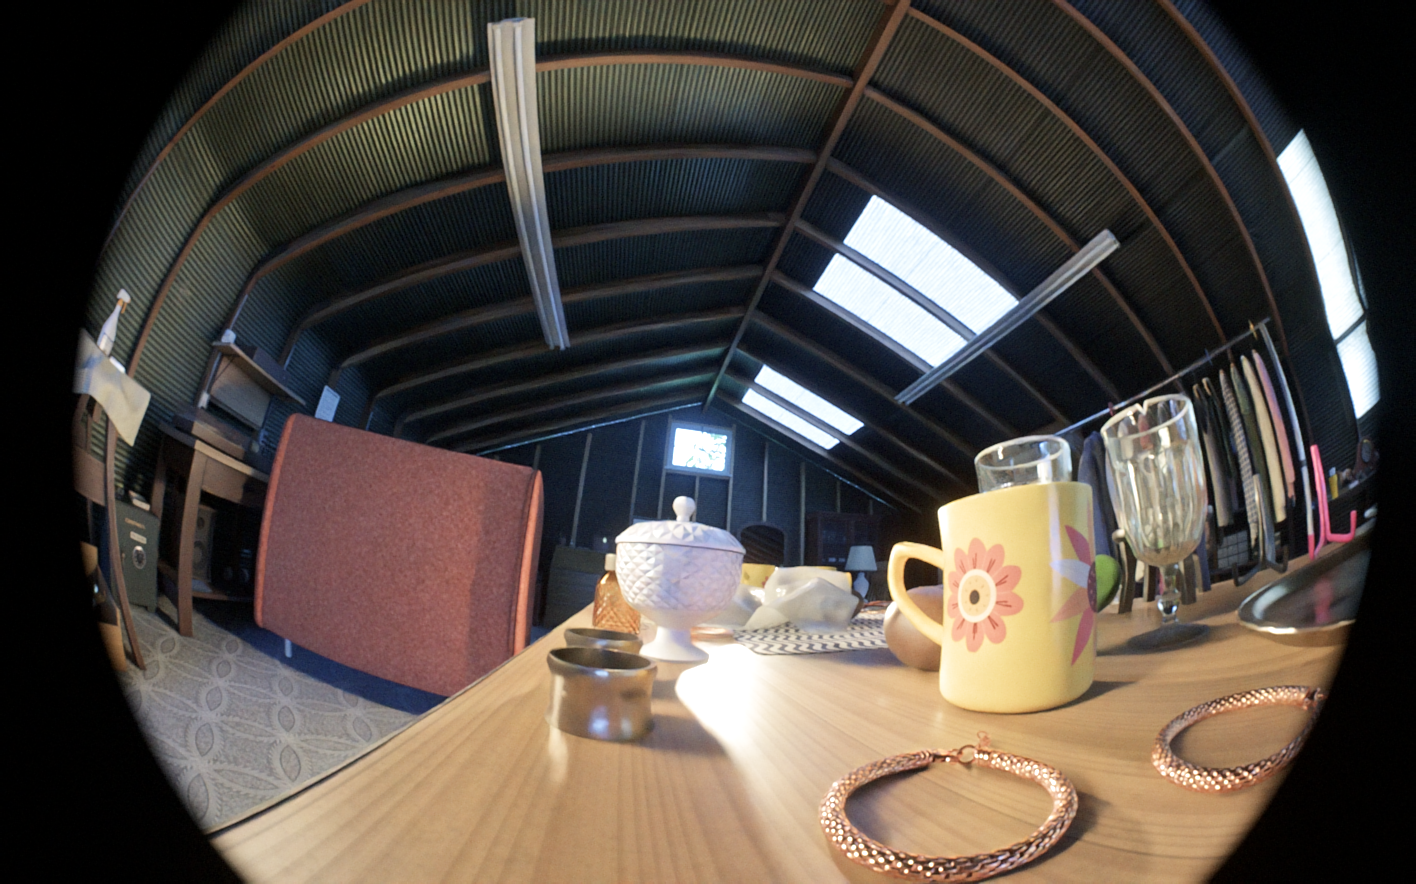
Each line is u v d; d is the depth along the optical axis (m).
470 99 1.186
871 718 0.144
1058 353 2.532
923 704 0.155
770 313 3.893
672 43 1.300
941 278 2.643
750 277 3.301
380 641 1.102
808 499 6.039
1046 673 0.110
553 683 0.123
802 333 3.930
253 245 0.965
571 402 4.421
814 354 3.925
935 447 4.447
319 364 1.977
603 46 1.214
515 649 1.328
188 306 0.578
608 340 3.745
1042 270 2.092
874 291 3.077
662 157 1.887
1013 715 0.114
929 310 2.805
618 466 5.557
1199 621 0.126
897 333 3.336
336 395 2.174
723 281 3.446
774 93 1.732
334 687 0.931
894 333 3.360
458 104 1.177
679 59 1.317
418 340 2.425
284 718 0.506
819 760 0.104
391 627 1.146
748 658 0.297
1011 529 0.141
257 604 0.803
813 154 2.183
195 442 0.567
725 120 1.864
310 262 1.407
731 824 0.066
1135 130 0.905
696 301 3.618
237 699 0.371
